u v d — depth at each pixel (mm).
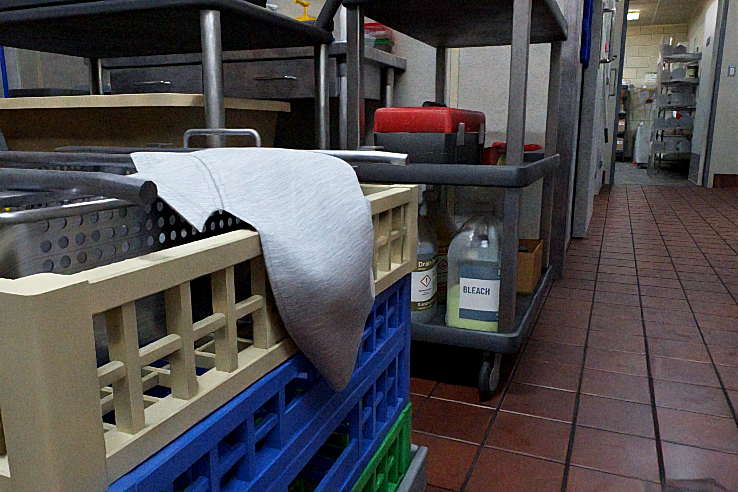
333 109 2618
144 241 357
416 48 2418
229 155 429
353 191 401
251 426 373
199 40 1183
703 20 8615
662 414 1238
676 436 1148
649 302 2049
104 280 255
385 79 2406
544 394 1331
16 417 238
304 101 2667
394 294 664
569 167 2262
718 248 3000
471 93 2365
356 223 395
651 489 977
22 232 282
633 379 1412
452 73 2377
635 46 11178
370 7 1262
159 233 369
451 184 1216
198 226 357
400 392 714
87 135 1068
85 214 314
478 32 1578
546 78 2242
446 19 1395
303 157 419
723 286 2263
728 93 6038
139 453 283
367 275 409
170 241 379
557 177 2287
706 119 6251
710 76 6163
